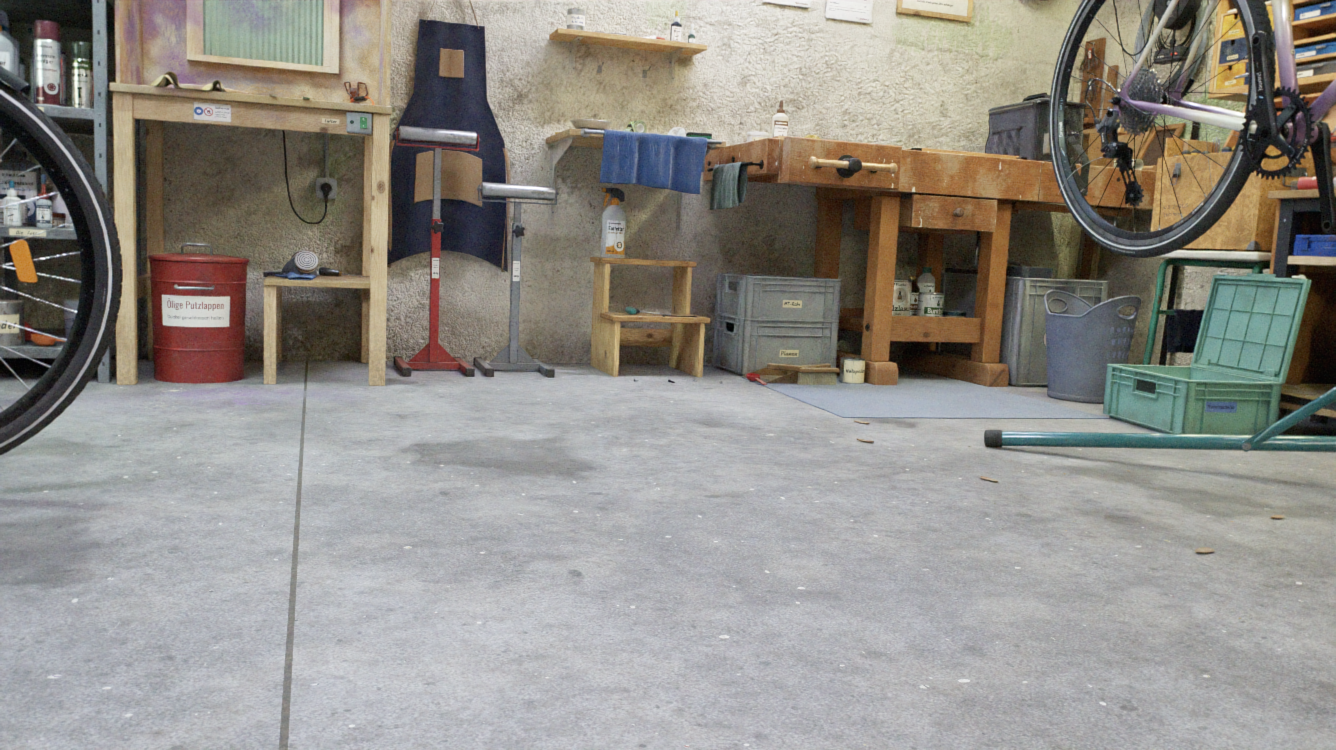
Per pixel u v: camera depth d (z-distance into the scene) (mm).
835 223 4293
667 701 1100
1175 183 3489
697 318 3845
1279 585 1619
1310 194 2998
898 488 2172
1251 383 2989
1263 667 1276
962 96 4555
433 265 3654
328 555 1540
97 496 1806
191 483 1929
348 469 2104
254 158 3695
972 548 1744
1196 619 1441
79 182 1738
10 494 1792
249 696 1065
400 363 3635
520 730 1019
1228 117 2061
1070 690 1179
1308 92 3611
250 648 1186
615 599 1409
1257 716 1134
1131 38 4473
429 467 2157
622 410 3023
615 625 1313
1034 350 4070
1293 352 3208
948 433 2895
